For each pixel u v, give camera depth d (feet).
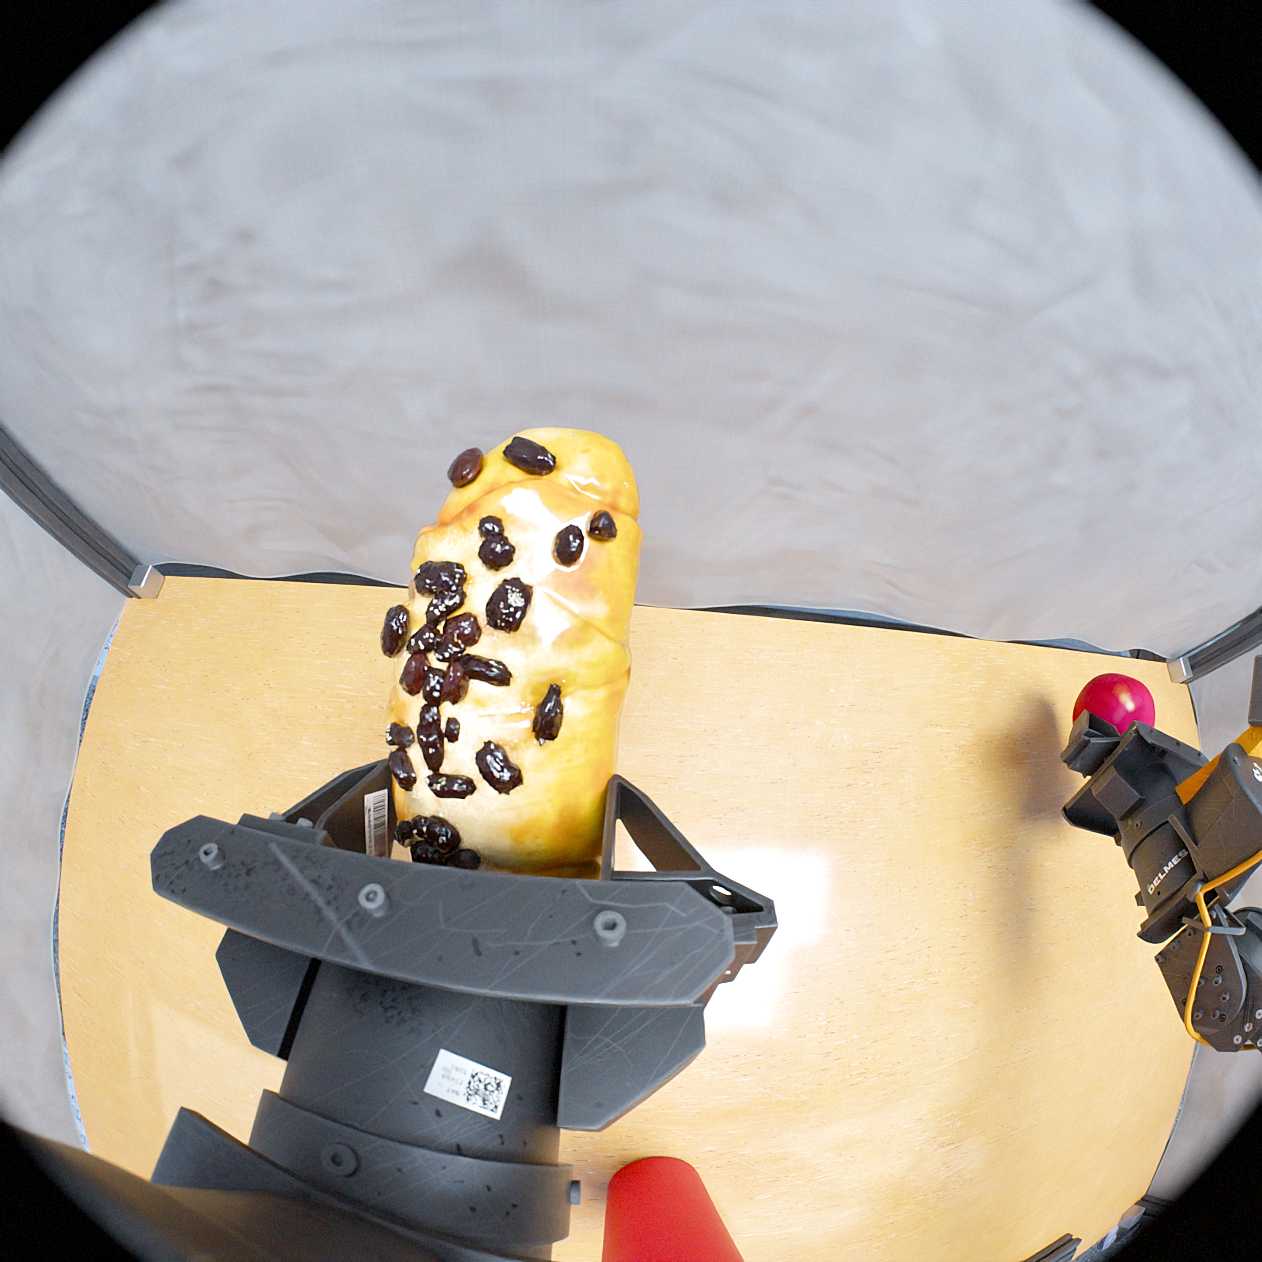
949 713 1.162
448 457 0.825
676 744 1.105
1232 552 0.661
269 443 0.766
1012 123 0.209
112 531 1.025
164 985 0.714
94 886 0.779
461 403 0.713
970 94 0.199
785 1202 0.609
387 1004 0.204
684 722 1.128
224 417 0.695
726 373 0.610
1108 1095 0.580
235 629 1.160
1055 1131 0.572
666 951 0.202
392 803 0.456
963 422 0.646
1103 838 0.997
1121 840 0.659
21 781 0.678
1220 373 0.313
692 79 0.262
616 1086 0.211
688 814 1.040
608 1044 0.235
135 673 1.074
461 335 0.594
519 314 0.563
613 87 0.279
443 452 0.812
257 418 0.701
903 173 0.316
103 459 0.737
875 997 0.858
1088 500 0.695
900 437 0.704
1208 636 1.073
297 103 0.234
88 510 0.908
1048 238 0.323
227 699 1.074
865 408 0.658
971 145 0.257
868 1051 0.797
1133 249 0.267
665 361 0.605
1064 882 0.950
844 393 0.633
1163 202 0.175
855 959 0.901
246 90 0.189
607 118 0.314
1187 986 0.320
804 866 0.996
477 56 0.240
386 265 0.473
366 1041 0.182
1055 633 1.237
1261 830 0.279
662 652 1.198
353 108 0.267
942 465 0.745
